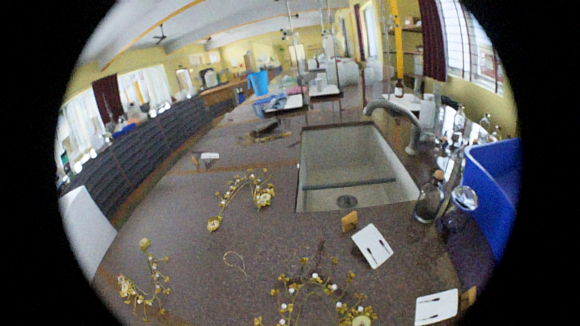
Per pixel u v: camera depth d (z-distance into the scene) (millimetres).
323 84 1132
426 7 1365
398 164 493
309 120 806
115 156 1856
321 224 330
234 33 8961
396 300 178
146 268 270
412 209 305
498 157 248
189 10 3615
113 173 1801
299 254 283
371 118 721
